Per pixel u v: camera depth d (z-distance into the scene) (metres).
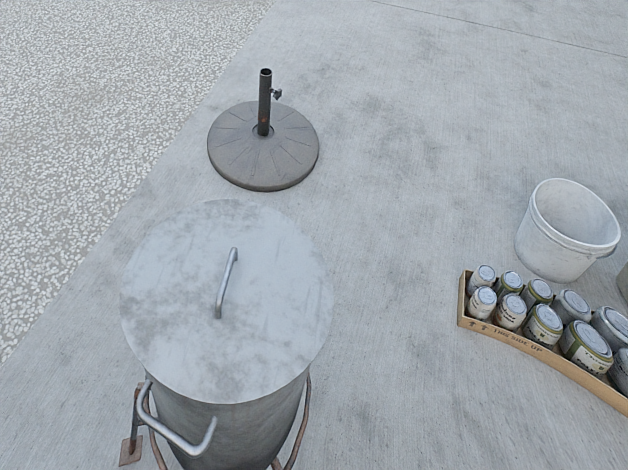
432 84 2.284
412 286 1.438
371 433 1.114
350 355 1.260
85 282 1.441
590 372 1.215
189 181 1.788
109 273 1.473
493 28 2.707
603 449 1.171
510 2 2.963
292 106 2.140
